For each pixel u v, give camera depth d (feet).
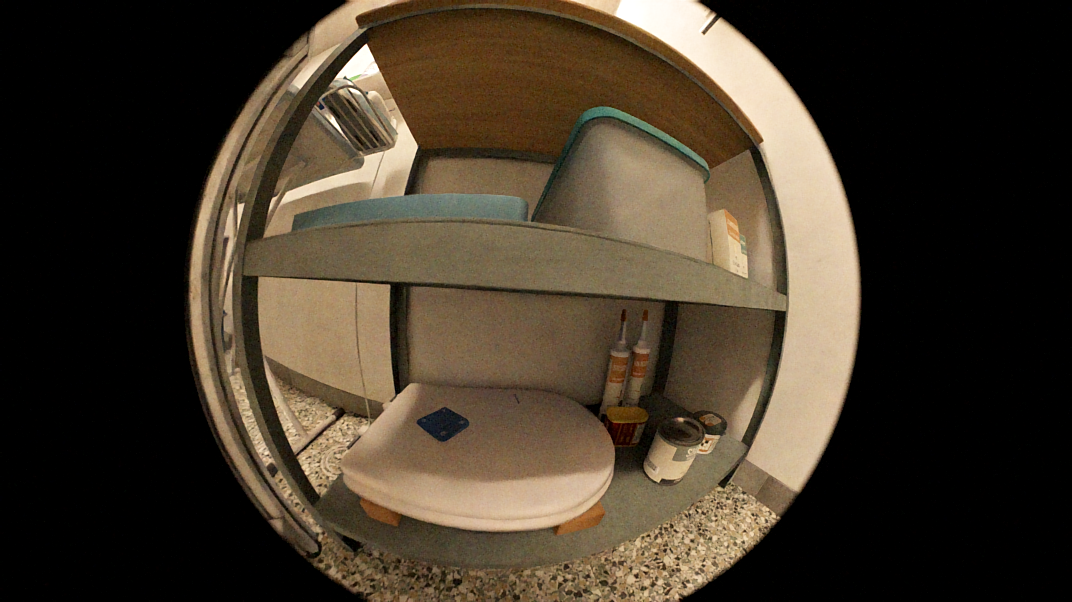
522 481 0.577
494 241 0.280
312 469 0.548
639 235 1.872
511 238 0.282
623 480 0.750
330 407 1.363
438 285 1.543
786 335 0.529
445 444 0.747
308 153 0.807
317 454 0.708
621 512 0.524
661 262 0.319
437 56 0.527
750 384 0.772
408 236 0.262
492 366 1.703
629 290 0.309
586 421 1.028
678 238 1.793
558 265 0.292
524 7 0.260
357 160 1.208
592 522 0.469
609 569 0.315
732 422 0.825
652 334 1.919
